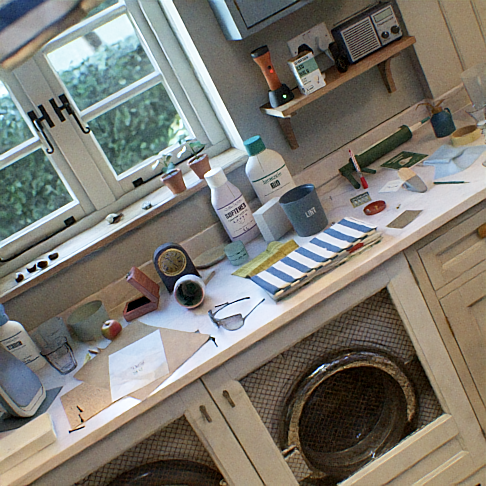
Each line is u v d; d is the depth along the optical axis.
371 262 1.932
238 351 1.870
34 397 2.030
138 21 2.454
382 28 2.344
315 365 2.066
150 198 2.509
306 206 2.180
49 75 2.405
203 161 2.398
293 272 1.958
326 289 1.908
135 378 1.929
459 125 2.464
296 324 1.933
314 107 2.508
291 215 2.206
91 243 2.358
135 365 1.994
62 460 1.789
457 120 2.519
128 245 2.416
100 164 2.522
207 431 1.923
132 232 2.410
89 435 1.796
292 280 1.923
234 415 1.937
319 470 2.073
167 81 2.529
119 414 1.810
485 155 2.165
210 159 2.601
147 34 2.472
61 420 1.917
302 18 2.424
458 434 2.192
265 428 1.982
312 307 1.936
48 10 0.935
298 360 2.082
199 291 2.190
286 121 2.424
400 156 2.443
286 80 2.455
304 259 1.999
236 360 1.902
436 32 2.520
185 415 1.899
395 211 2.108
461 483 2.243
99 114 2.500
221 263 2.350
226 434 1.943
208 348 1.899
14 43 0.927
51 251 2.488
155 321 2.191
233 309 2.029
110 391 1.927
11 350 2.236
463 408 2.171
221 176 2.322
